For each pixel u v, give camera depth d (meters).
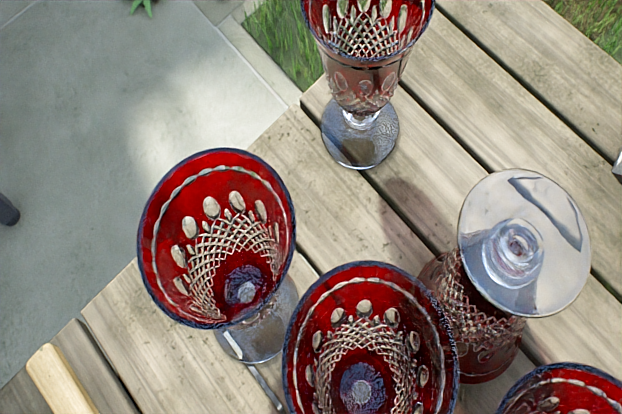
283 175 0.449
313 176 0.447
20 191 1.304
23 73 1.429
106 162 1.326
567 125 0.465
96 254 1.241
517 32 0.494
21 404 0.389
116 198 1.291
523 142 0.453
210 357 0.397
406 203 0.437
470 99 0.470
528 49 0.487
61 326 1.183
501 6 0.505
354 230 0.429
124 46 1.452
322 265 0.420
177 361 0.397
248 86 1.395
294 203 0.439
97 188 1.301
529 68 0.479
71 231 1.263
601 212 0.429
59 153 1.339
